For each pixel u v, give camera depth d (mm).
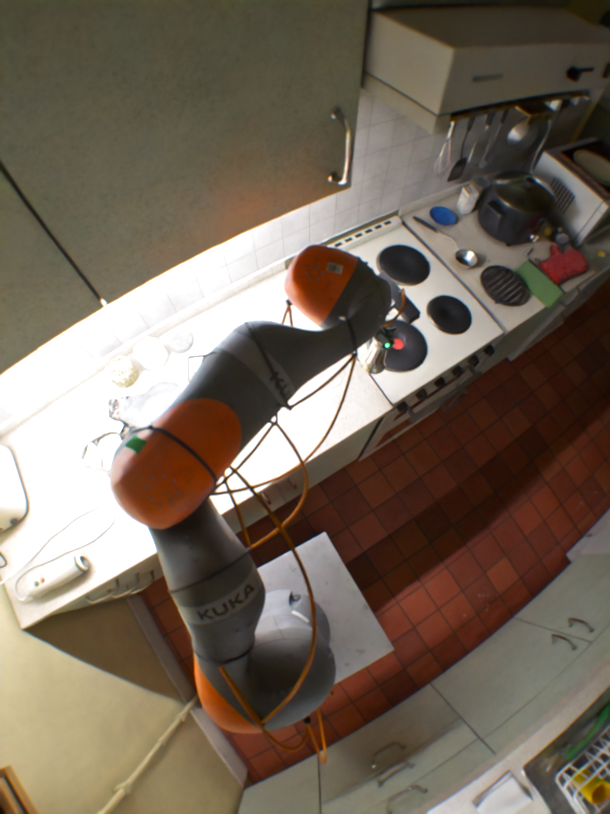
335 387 1125
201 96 376
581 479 1890
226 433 464
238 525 1530
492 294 1213
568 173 1183
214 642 495
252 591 520
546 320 1674
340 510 1885
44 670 885
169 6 264
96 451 1041
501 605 1698
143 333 1146
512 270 1266
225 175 501
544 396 2057
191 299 1147
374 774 1040
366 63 437
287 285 573
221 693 506
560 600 1381
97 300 563
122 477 415
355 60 421
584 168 1167
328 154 562
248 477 1045
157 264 577
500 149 1263
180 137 411
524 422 2008
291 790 1164
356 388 1123
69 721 832
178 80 343
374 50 408
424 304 1225
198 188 496
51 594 938
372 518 1868
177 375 1150
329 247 559
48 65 254
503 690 1089
